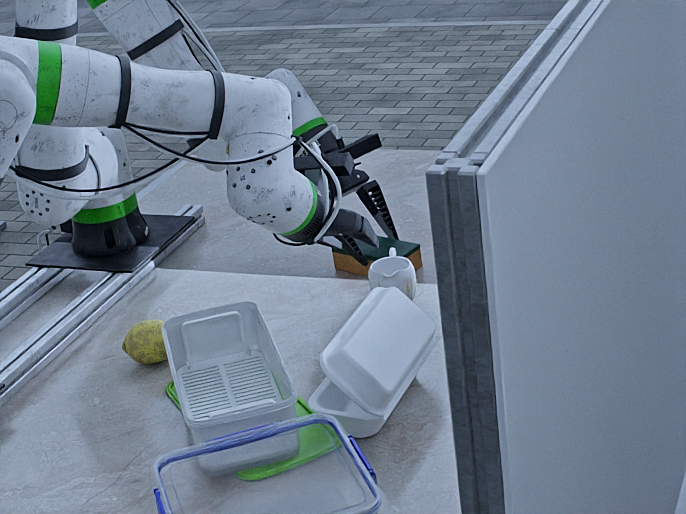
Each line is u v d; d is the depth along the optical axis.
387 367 1.749
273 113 1.906
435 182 0.693
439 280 0.719
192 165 2.926
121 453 1.818
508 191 0.723
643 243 1.182
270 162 1.877
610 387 1.057
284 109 1.924
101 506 1.698
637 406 1.198
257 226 2.540
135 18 2.181
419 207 2.526
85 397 1.983
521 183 0.750
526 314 0.775
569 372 0.900
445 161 0.706
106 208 2.358
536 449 0.818
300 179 1.935
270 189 1.865
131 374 2.035
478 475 0.777
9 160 1.622
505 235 0.721
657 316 1.289
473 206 0.690
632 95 1.095
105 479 1.759
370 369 1.725
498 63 6.269
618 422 1.103
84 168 2.191
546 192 0.809
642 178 1.161
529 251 0.775
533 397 0.803
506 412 0.742
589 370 0.968
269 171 1.872
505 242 0.722
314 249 2.401
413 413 1.824
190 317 1.971
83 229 2.381
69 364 2.092
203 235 2.532
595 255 0.968
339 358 1.718
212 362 1.985
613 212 1.031
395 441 1.762
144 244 2.409
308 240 2.005
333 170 2.057
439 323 2.067
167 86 1.852
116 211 2.369
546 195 0.810
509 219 0.728
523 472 0.789
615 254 1.047
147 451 1.815
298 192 1.916
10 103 1.574
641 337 1.198
